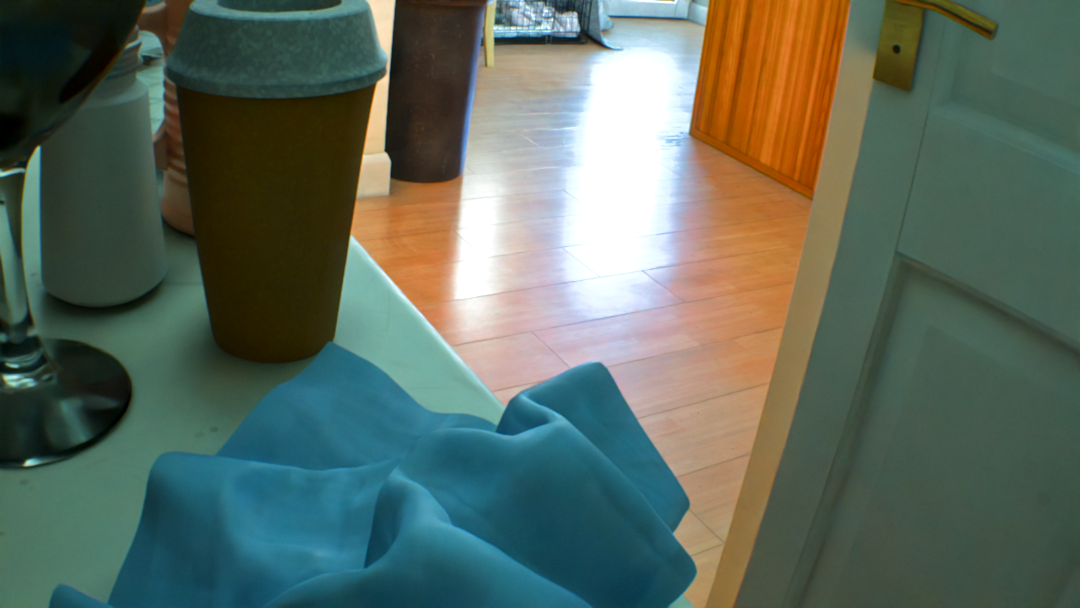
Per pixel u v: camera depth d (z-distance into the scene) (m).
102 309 0.352
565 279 2.568
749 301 2.574
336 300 0.343
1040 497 0.786
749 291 2.631
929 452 0.881
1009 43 0.731
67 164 0.323
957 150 0.795
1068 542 0.769
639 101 4.351
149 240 0.355
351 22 0.291
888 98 0.839
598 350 2.245
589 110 4.106
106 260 0.340
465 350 2.178
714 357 2.274
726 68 3.694
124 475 0.266
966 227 0.804
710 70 3.778
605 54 5.206
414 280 2.464
